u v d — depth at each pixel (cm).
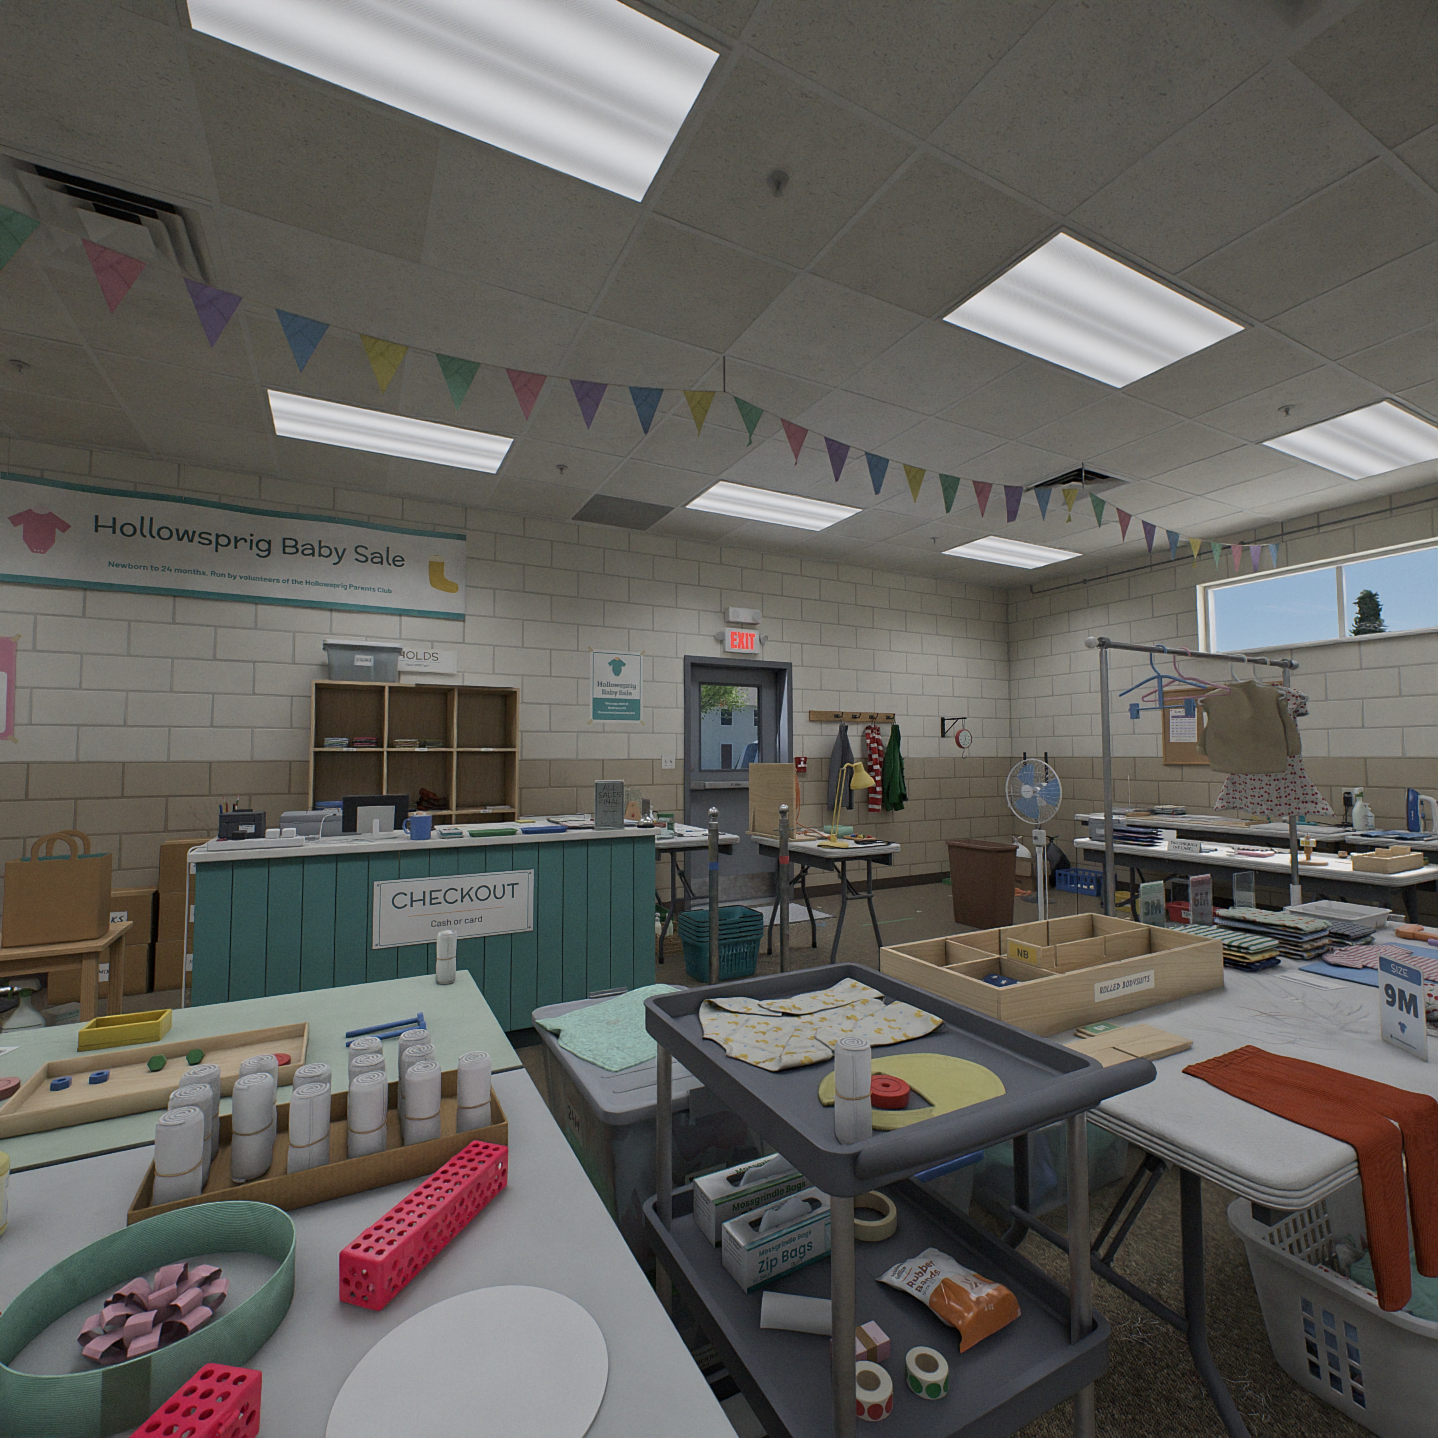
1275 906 536.0
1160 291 268.7
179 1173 76.7
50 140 202.2
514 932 302.4
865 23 170.4
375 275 259.3
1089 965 158.5
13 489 387.7
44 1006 356.9
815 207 227.7
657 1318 64.4
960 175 215.3
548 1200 81.5
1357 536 497.5
